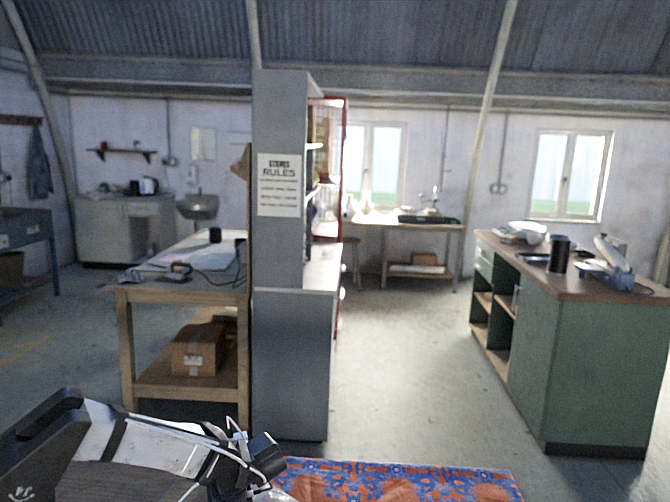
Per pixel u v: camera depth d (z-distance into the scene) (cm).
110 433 58.3
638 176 559.3
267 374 248.1
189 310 443.6
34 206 509.2
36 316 414.1
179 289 243.0
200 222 572.8
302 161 221.8
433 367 351.1
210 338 273.0
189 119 560.9
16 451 53.8
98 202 536.5
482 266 375.1
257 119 218.1
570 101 496.2
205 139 564.9
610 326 236.9
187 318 424.2
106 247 548.6
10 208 452.5
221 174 574.9
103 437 57.7
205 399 261.8
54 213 544.0
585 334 238.3
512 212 574.1
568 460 252.5
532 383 264.4
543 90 492.3
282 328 241.8
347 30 465.1
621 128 547.4
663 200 564.8
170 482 107.2
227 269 281.6
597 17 445.4
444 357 368.4
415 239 585.7
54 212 543.9
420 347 384.6
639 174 558.7
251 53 483.7
